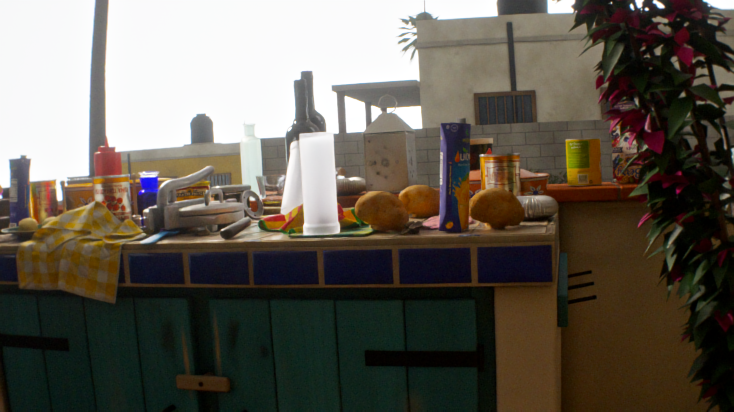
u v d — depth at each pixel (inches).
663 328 60.04
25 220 53.38
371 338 43.78
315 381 44.95
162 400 47.99
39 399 50.92
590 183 61.65
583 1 38.10
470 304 42.08
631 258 60.33
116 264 46.92
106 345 48.79
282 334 45.25
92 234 49.30
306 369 45.03
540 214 46.46
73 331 49.46
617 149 63.13
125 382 48.65
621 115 37.88
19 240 52.41
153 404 48.21
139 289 48.67
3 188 77.87
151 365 47.96
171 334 47.32
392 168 66.28
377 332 43.65
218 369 46.63
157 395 48.05
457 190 42.63
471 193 54.20
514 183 50.58
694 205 37.68
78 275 47.29
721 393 39.92
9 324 51.04
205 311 47.43
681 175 38.83
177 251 45.79
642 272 60.17
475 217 43.90
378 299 43.60
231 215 52.71
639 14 39.12
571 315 62.03
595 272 61.22
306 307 44.68
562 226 61.64
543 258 39.92
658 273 59.82
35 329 50.39
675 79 34.02
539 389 41.66
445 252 41.35
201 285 45.55
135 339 48.11
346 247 42.89
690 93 35.68
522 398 41.96
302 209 46.82
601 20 45.45
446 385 42.83
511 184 50.47
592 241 61.08
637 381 60.94
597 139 61.75
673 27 34.85
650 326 60.32
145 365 48.09
